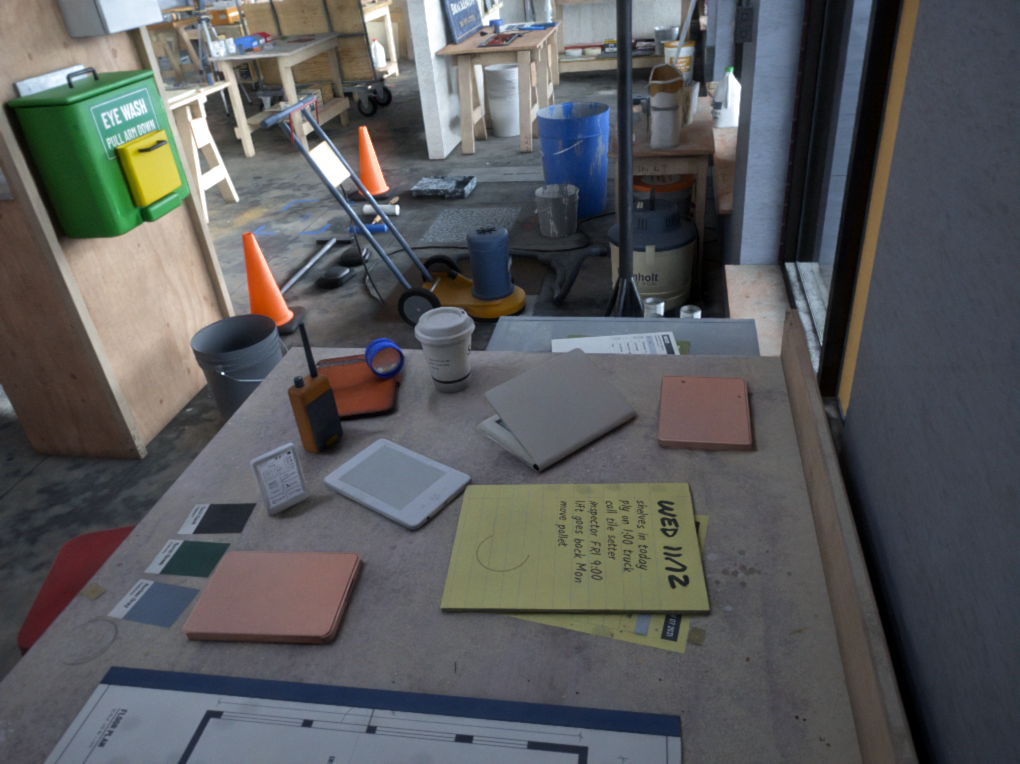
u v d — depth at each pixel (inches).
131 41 107.19
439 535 38.37
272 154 255.94
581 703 29.60
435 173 219.65
